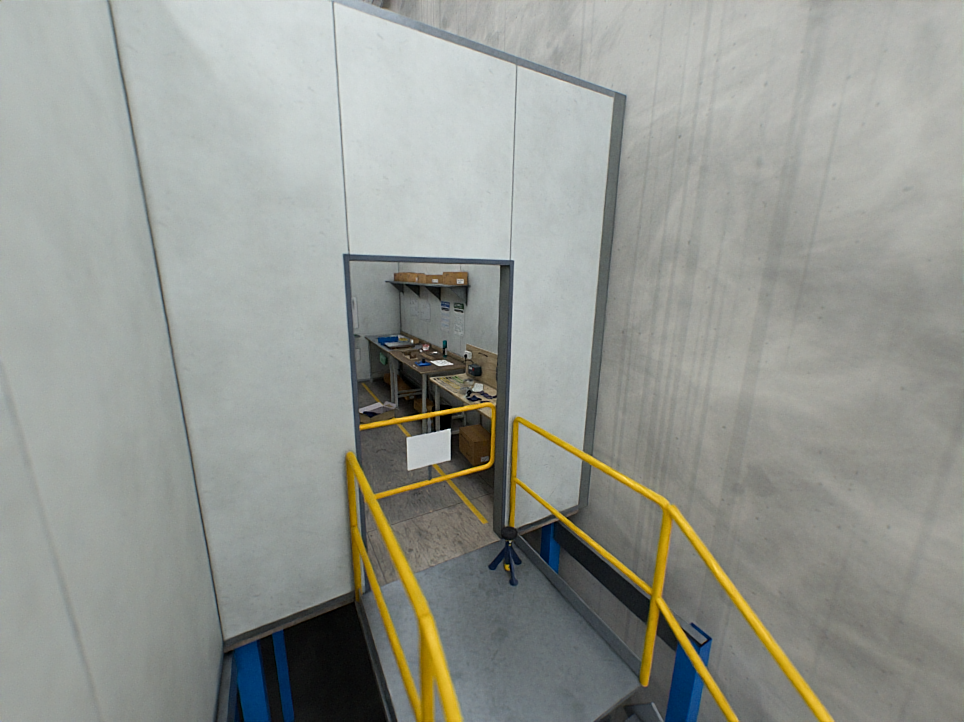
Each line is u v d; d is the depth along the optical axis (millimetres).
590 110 2433
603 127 2513
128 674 919
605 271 2798
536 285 2514
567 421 2936
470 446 3958
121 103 1352
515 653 1994
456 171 2082
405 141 1919
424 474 3758
